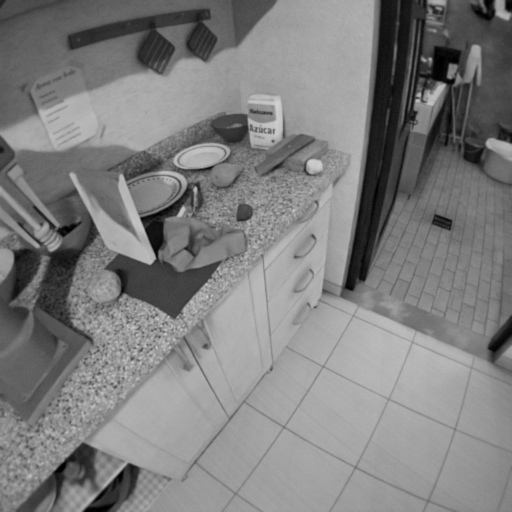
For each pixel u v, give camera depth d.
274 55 1.004
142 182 0.866
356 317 1.510
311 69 0.963
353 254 1.472
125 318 0.517
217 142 1.077
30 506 0.494
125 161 0.863
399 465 0.957
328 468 0.985
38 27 0.492
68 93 0.637
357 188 1.157
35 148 0.626
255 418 1.161
